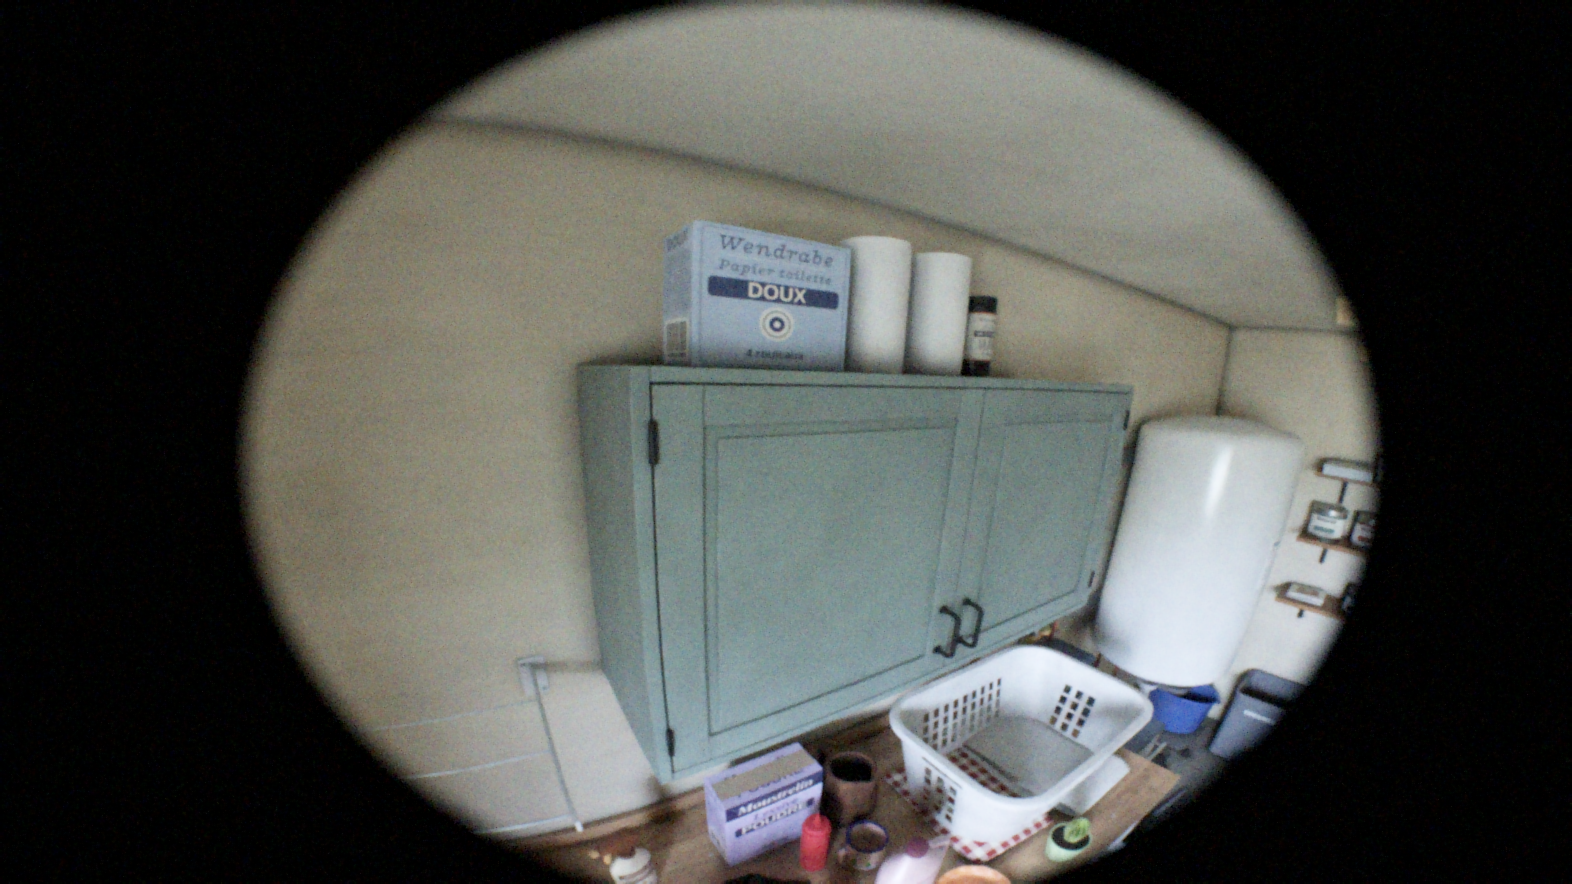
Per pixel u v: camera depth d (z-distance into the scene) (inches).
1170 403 72.35
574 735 31.66
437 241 21.63
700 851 33.51
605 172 24.93
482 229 22.58
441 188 20.99
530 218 23.64
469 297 23.11
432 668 25.78
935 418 26.59
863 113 21.22
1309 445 73.90
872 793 36.26
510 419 25.60
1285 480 49.94
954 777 32.50
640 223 26.68
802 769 34.51
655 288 28.09
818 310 24.74
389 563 23.66
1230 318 73.58
